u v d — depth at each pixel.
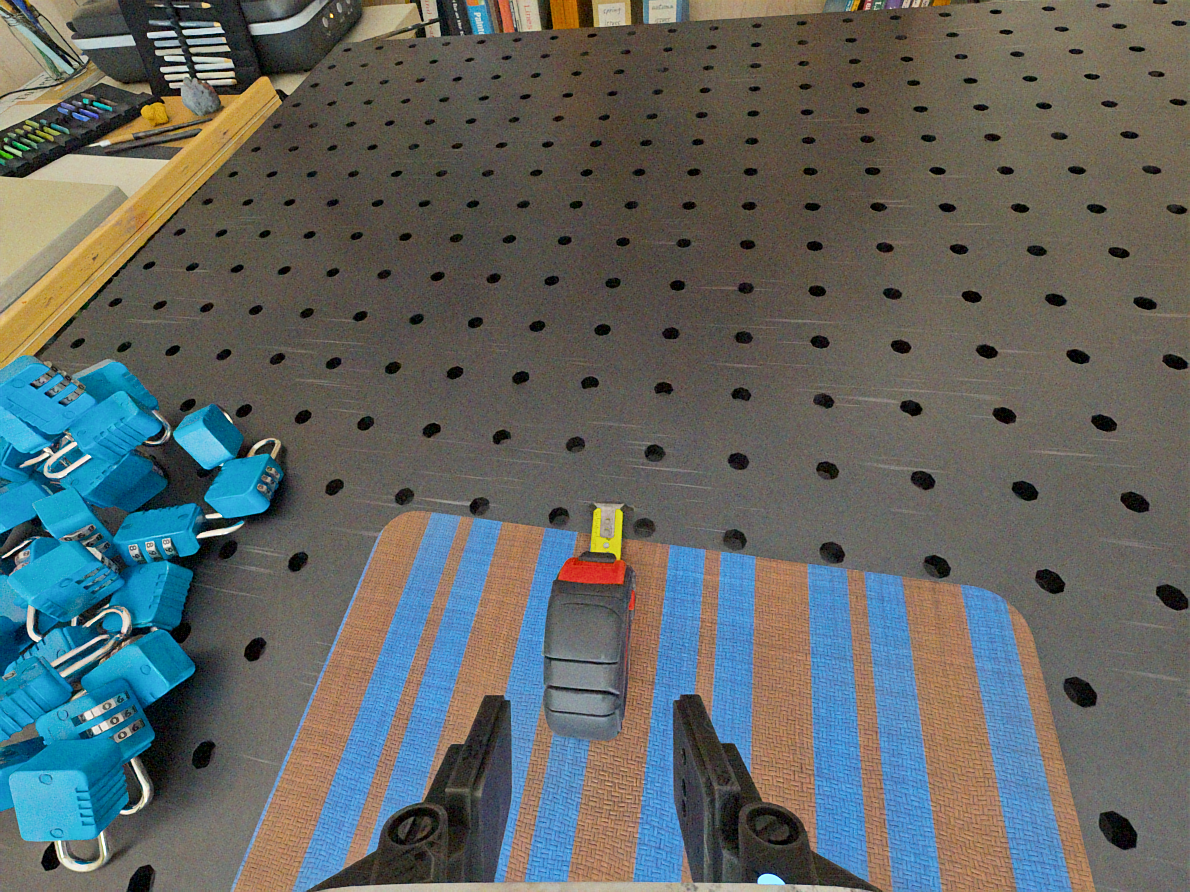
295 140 0.566
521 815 0.215
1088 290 0.329
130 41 0.872
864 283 0.355
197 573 0.296
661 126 0.493
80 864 0.222
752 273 0.373
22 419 0.276
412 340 0.377
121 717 0.228
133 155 0.703
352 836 0.218
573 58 0.593
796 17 0.582
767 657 0.236
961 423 0.290
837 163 0.430
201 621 0.280
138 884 0.224
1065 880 0.186
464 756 0.109
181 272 0.457
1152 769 0.201
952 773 0.206
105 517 0.325
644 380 0.332
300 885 0.212
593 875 0.202
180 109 0.770
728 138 0.469
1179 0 0.505
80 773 0.204
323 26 0.873
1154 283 0.326
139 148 0.712
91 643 0.255
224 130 0.687
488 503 0.306
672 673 0.237
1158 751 0.204
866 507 0.270
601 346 0.352
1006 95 0.454
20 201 0.623
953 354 0.315
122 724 0.229
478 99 0.567
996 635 0.230
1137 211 0.361
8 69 0.985
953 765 0.207
